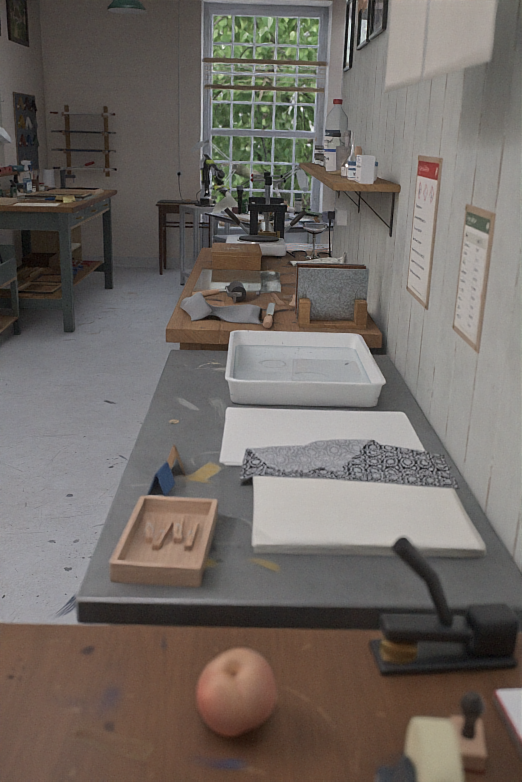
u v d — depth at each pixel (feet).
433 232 5.386
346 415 5.361
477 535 3.719
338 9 25.022
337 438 4.948
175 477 4.364
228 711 2.382
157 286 24.338
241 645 2.946
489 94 4.210
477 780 2.350
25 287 19.158
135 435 12.399
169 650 2.905
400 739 2.505
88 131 25.623
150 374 15.526
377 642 2.924
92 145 26.302
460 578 3.443
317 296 7.225
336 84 25.757
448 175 5.059
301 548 3.603
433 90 5.534
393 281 6.917
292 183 28.028
